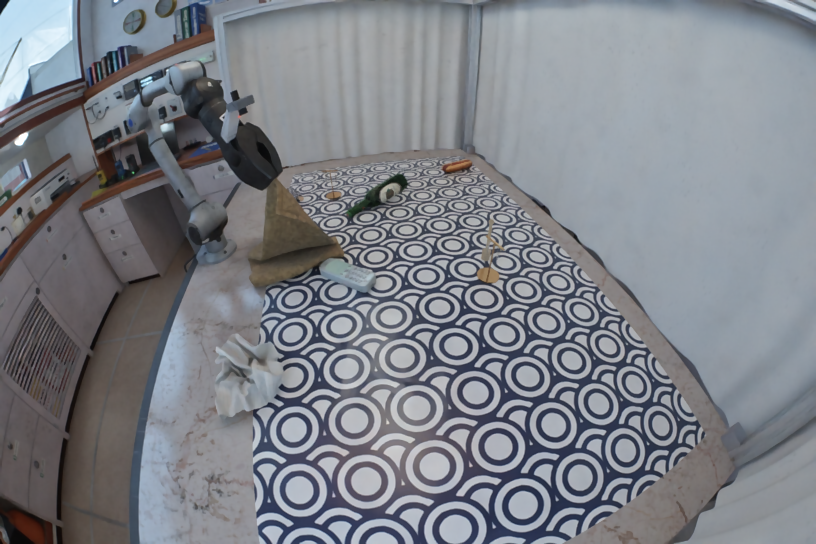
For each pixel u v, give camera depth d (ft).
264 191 3.258
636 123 1.613
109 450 2.324
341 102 3.486
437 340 1.700
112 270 4.658
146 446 0.998
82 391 2.863
